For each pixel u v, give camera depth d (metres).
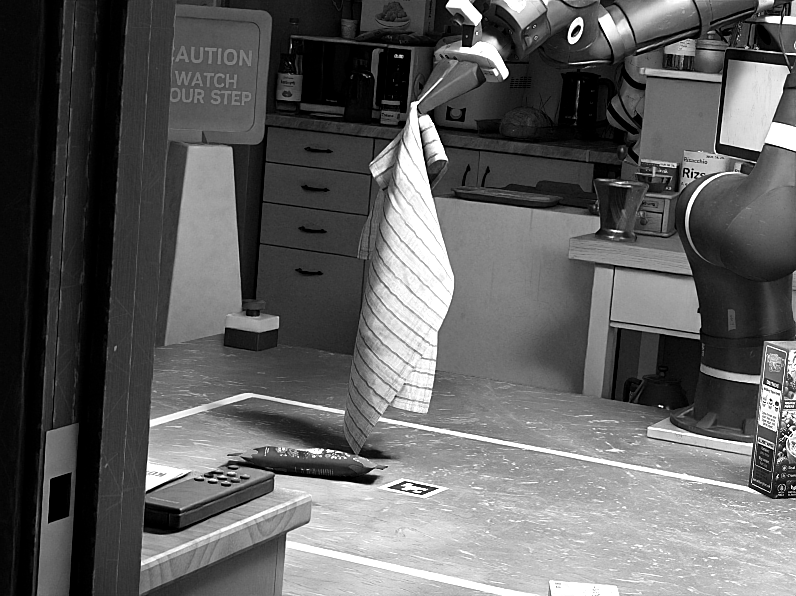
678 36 2.742
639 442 2.826
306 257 6.678
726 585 2.137
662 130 4.452
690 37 2.760
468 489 2.468
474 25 2.543
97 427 1.192
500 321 4.743
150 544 1.520
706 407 2.867
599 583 2.104
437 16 7.005
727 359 2.840
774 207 2.607
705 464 2.719
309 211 6.655
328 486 2.425
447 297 2.555
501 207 4.711
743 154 2.869
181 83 3.626
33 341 1.149
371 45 6.680
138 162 1.187
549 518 2.358
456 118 6.588
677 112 4.433
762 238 2.614
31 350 1.148
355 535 2.214
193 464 2.481
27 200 1.127
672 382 4.162
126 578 1.265
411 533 2.241
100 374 1.187
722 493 2.558
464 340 4.789
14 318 1.138
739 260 2.646
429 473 2.535
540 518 2.355
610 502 2.461
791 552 2.295
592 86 6.644
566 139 6.616
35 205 1.131
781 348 2.534
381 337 2.532
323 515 2.288
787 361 2.521
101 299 1.181
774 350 2.549
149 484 1.683
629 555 2.224
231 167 3.650
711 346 2.862
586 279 4.636
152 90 1.213
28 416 1.156
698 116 4.413
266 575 1.687
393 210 2.525
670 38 2.740
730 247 2.651
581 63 2.714
